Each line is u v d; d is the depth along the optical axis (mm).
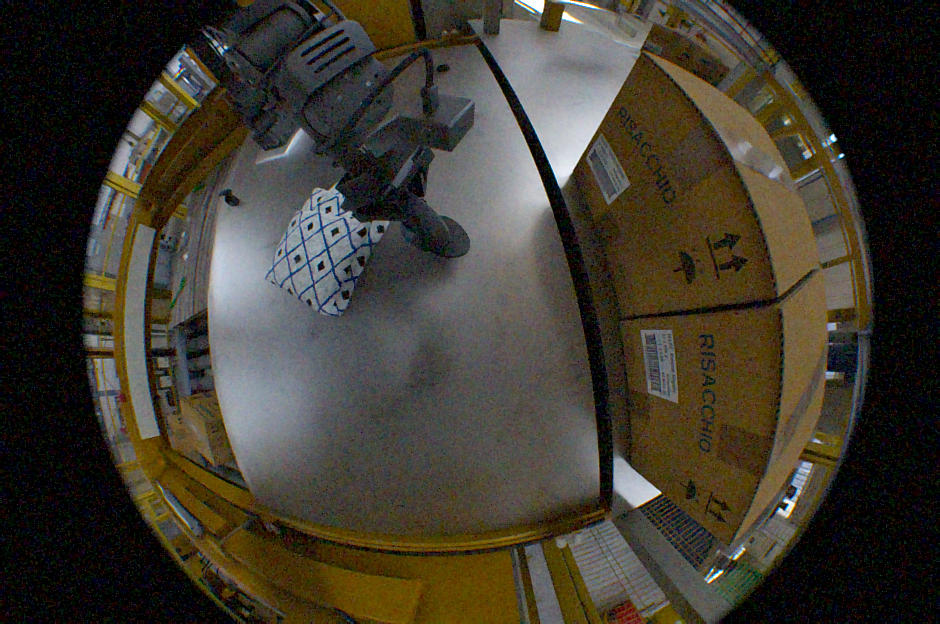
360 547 250
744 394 104
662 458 212
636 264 256
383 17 278
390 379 311
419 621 130
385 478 295
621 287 300
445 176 343
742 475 82
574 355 316
